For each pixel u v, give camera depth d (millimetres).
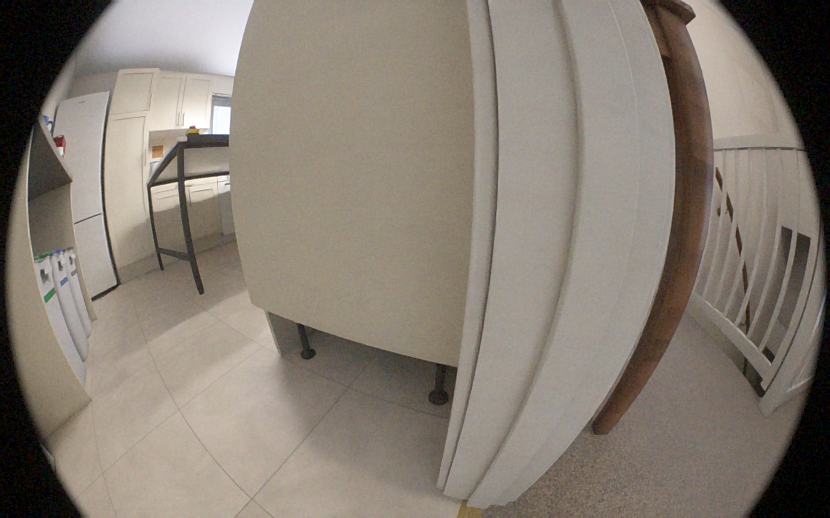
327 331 437
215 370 465
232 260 1475
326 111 280
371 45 220
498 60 82
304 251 386
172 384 367
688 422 216
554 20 58
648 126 63
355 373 532
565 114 82
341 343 643
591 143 75
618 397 279
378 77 239
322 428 375
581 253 94
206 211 1791
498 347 140
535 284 118
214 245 2003
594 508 171
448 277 307
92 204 511
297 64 262
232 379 451
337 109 274
